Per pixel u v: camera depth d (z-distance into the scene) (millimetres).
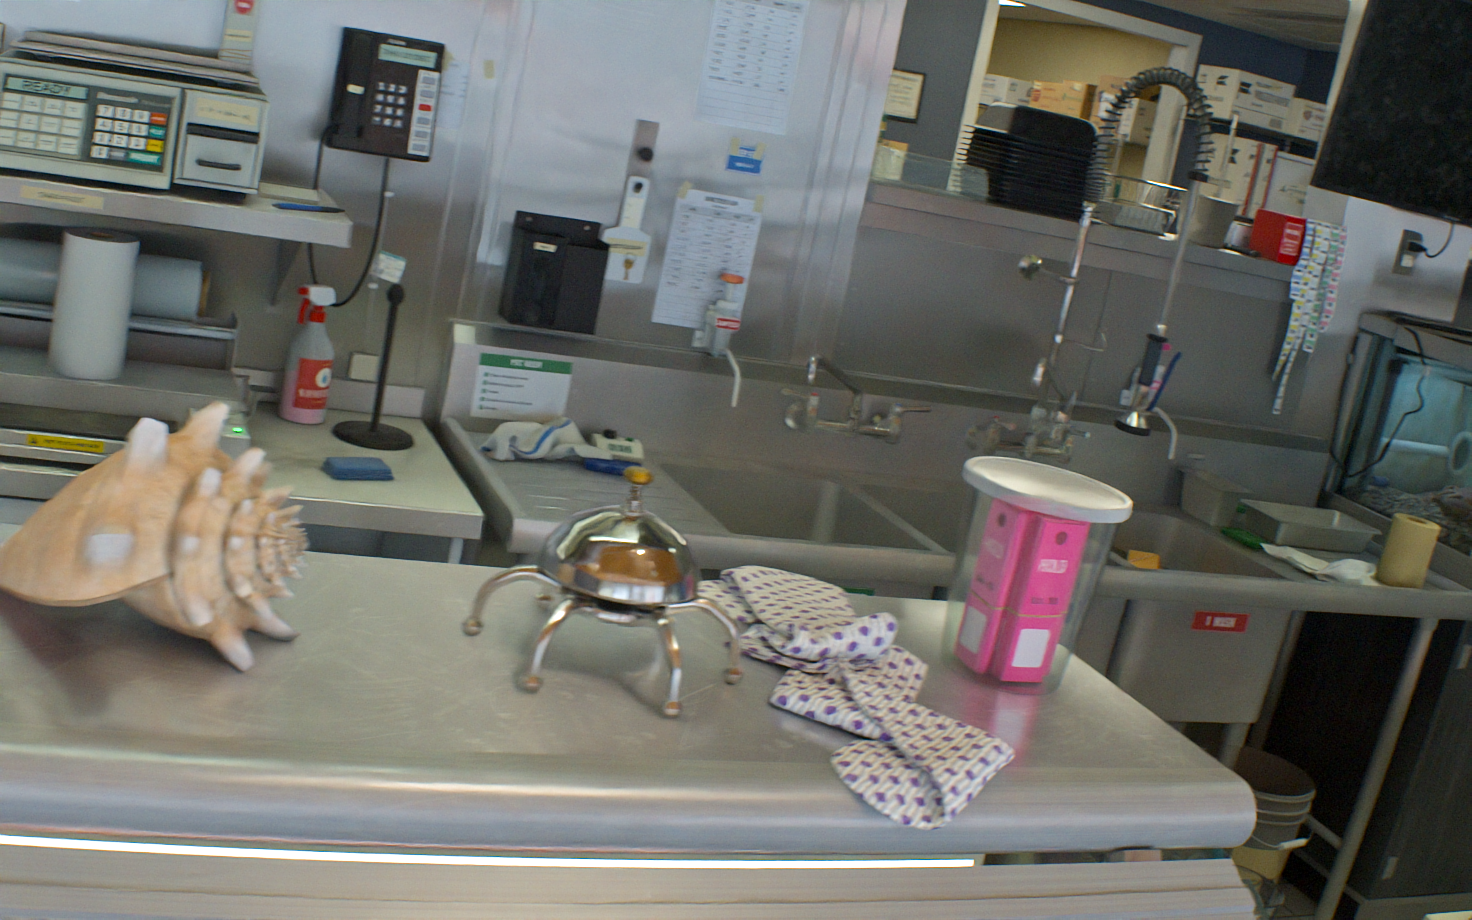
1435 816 3507
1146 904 910
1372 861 3519
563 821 820
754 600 1126
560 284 3062
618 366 3178
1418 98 3471
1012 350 3503
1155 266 3552
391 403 3103
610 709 926
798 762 901
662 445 3251
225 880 750
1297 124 7583
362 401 3085
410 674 921
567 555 955
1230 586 3025
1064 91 9482
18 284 2670
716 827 848
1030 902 886
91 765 747
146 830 757
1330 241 3662
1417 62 3434
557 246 3039
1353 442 3854
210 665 877
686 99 3132
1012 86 10159
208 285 2789
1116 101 3247
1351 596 3136
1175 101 7835
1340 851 3469
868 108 3245
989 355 3489
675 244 3206
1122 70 9579
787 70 3175
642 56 3083
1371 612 3167
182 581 850
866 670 1049
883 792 881
